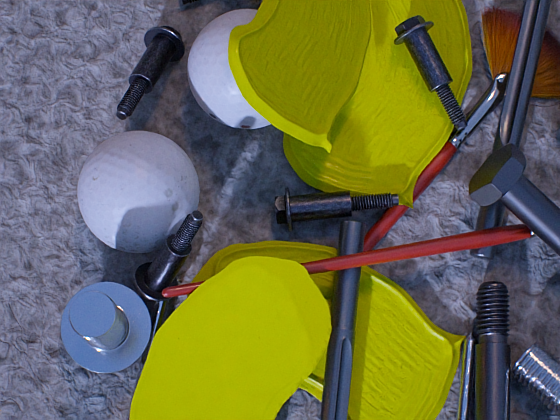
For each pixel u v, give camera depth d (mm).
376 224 533
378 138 538
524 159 511
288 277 504
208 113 525
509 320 524
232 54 495
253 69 499
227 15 519
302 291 506
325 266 510
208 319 503
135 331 515
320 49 525
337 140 539
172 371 504
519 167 505
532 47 536
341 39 533
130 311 517
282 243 528
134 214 498
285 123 503
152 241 507
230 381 508
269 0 513
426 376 525
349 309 517
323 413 514
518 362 515
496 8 547
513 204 512
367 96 542
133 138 507
